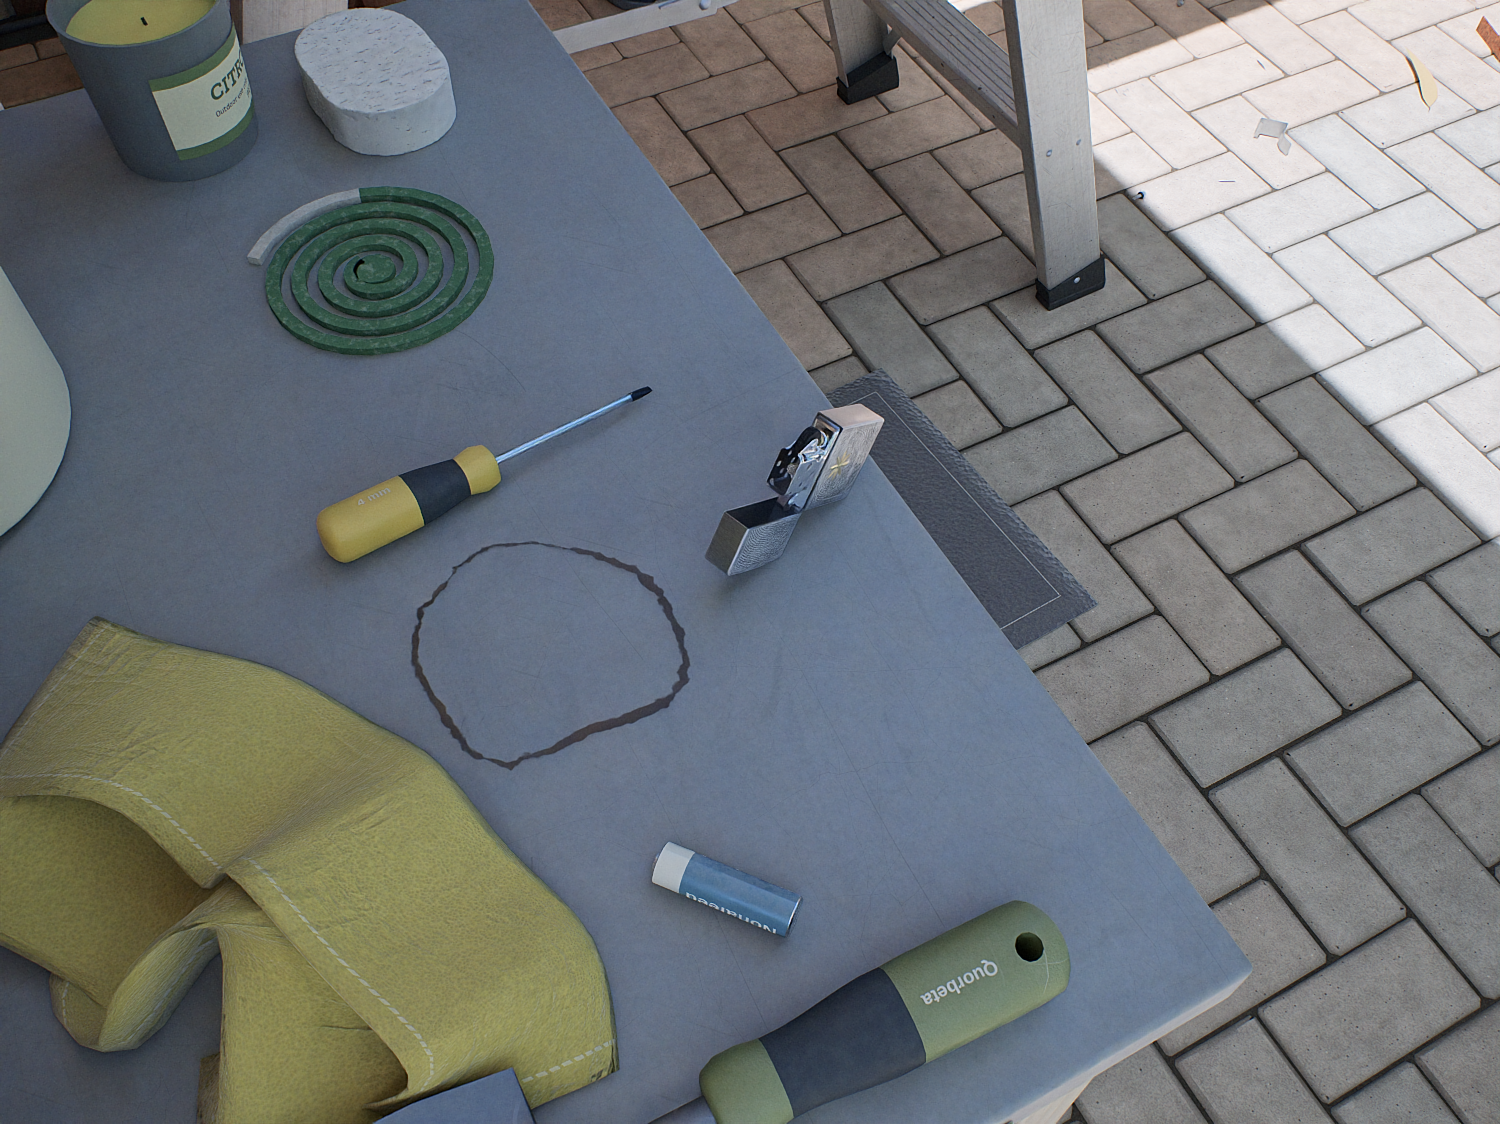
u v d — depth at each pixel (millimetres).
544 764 488
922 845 472
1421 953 1317
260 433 575
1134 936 455
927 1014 413
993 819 478
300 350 603
